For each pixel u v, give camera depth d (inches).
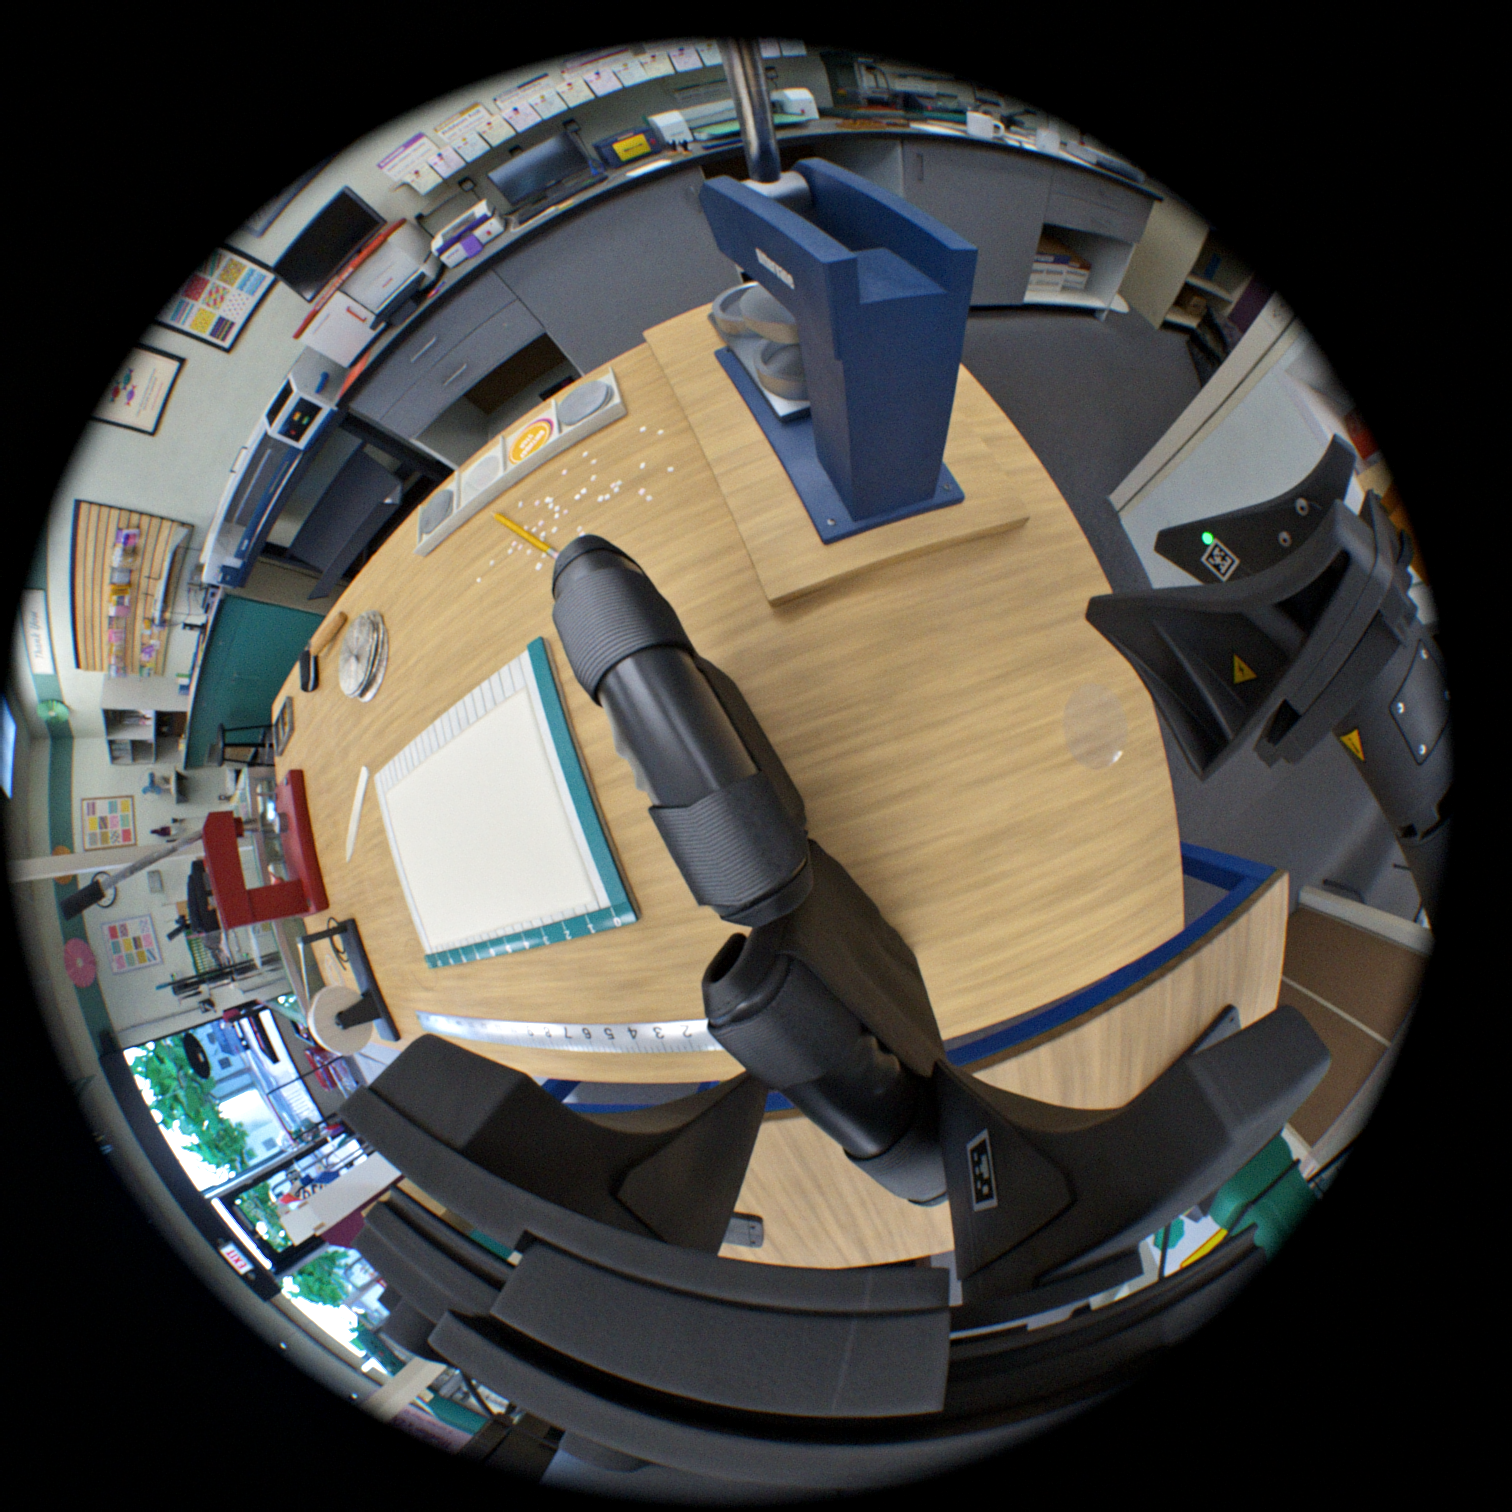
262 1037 30.08
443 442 41.42
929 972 9.38
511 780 12.25
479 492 12.25
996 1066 8.95
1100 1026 7.98
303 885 16.92
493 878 12.65
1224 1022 5.88
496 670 12.72
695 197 15.20
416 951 14.82
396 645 14.55
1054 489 7.86
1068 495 34.41
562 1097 16.78
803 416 8.52
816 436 7.51
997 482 7.66
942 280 2.58
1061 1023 8.96
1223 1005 6.24
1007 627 8.64
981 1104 2.33
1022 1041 9.33
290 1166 49.91
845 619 9.75
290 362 18.45
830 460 7.54
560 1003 12.49
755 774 3.98
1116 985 8.68
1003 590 8.60
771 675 10.29
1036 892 8.60
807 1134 10.50
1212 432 11.78
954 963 9.20
